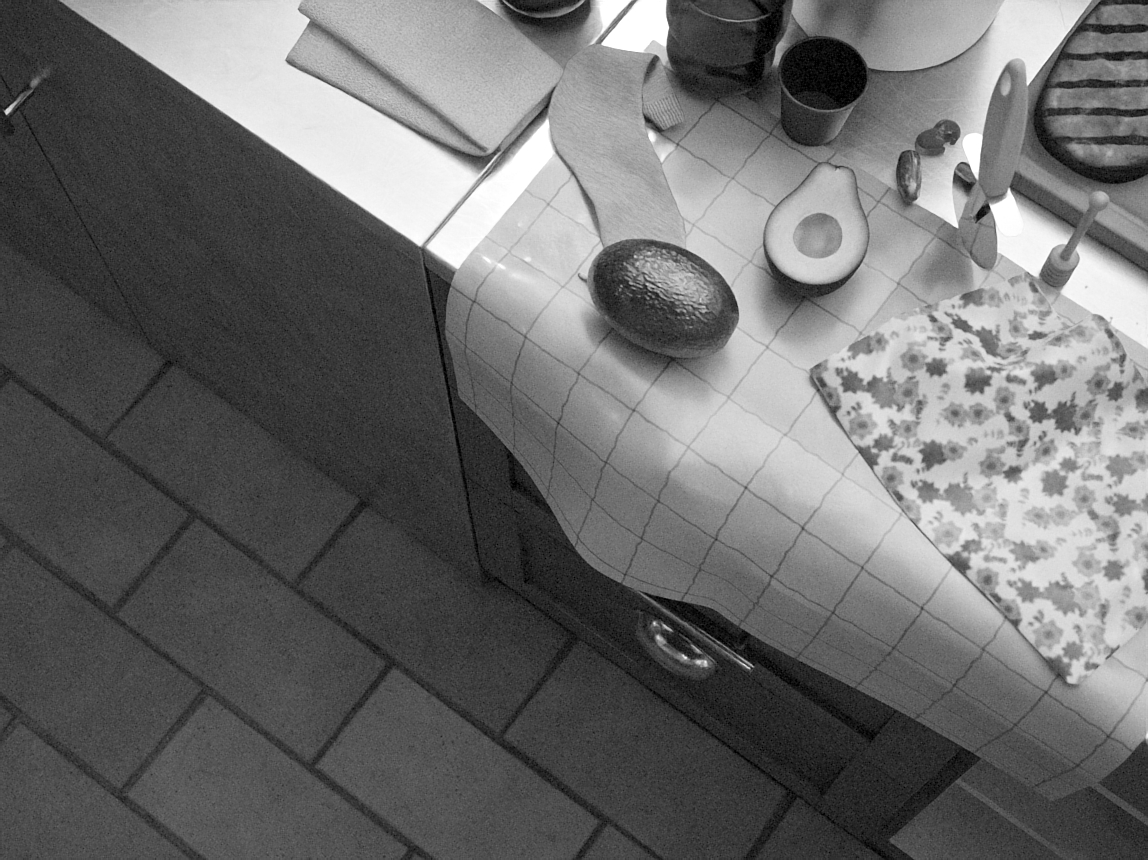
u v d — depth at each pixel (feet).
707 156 4.094
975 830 5.995
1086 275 3.989
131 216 5.513
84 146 5.199
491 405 4.283
